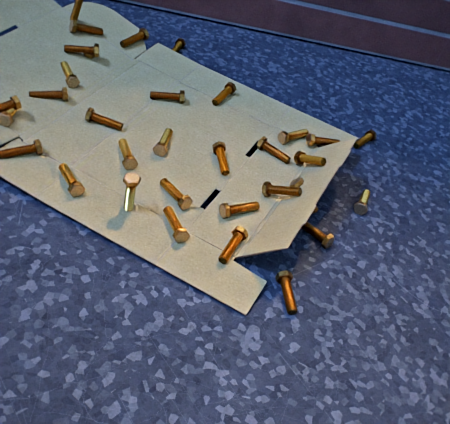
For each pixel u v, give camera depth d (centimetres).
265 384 58.7
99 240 68.6
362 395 60.3
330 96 110.2
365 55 129.2
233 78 107.1
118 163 77.9
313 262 74.0
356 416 58.2
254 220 75.2
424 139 105.6
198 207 75.0
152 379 56.3
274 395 57.9
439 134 108.4
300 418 56.6
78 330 58.6
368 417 58.4
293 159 85.8
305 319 66.4
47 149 76.9
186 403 55.1
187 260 68.4
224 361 59.7
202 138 85.2
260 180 81.1
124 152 77.9
